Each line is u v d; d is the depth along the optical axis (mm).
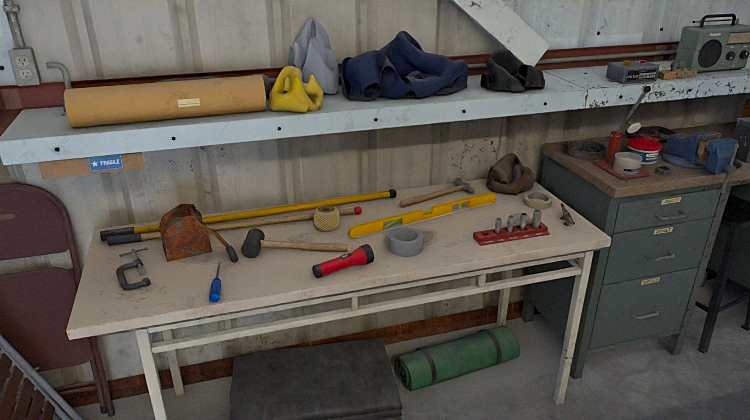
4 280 1975
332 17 1974
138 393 2345
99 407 2280
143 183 2026
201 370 2440
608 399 2324
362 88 1836
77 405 2286
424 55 1884
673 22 2382
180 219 1818
